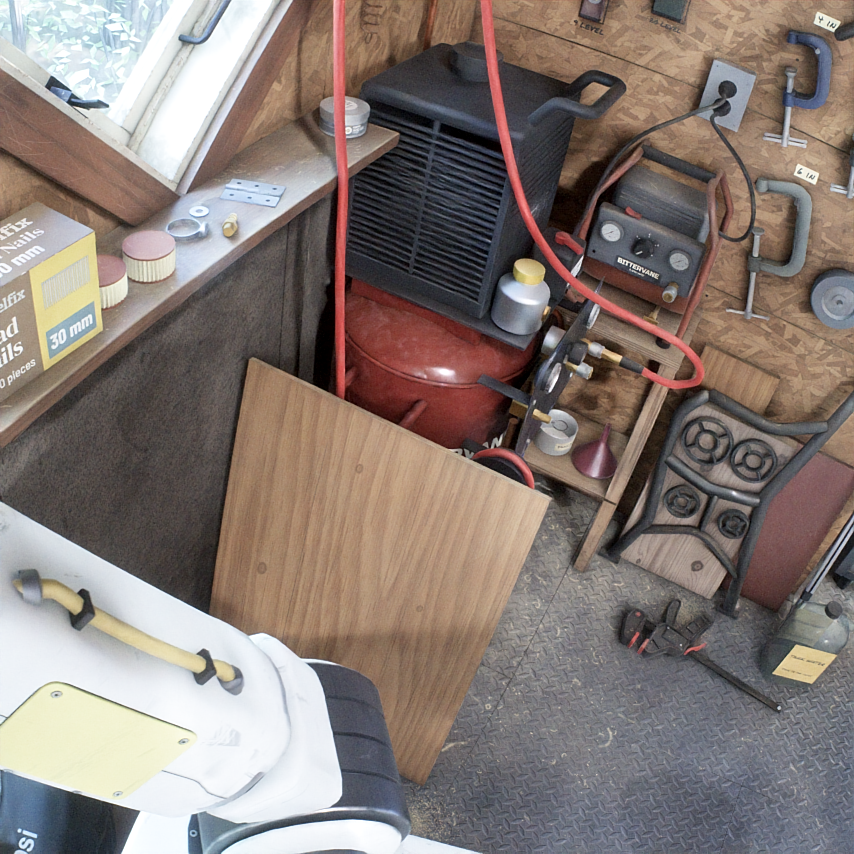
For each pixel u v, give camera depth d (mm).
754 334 1880
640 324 1458
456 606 1506
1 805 619
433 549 1477
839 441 1922
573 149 1829
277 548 1626
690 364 2008
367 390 1555
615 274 1769
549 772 1802
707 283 1866
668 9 1521
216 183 1132
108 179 946
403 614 1563
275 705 350
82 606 273
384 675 1646
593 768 1820
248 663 358
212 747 320
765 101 1561
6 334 758
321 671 425
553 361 1445
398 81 1320
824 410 1897
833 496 1981
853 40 1395
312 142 1252
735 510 2036
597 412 2220
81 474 1193
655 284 1698
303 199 1133
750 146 1634
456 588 1490
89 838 635
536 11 1672
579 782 1792
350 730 408
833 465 1947
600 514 2070
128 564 1432
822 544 2112
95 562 317
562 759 1828
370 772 399
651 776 1819
